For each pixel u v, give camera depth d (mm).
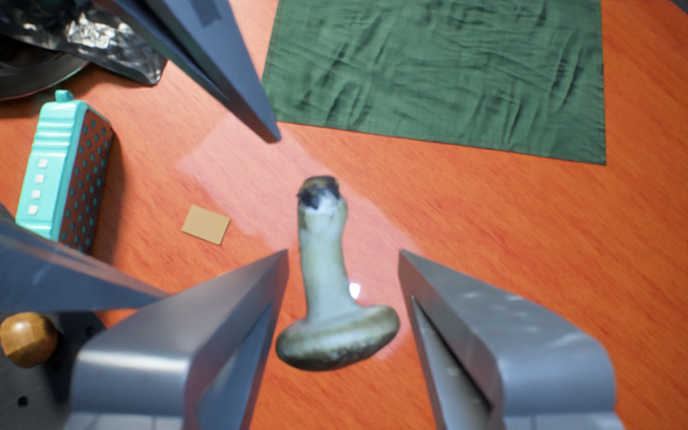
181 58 114
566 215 469
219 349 83
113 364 69
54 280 87
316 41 513
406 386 429
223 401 102
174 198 471
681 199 473
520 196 473
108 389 67
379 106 494
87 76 504
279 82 501
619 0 532
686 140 489
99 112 494
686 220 468
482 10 524
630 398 426
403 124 490
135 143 485
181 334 78
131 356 70
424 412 424
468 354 83
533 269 456
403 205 470
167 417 68
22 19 491
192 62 115
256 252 459
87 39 488
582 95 499
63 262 90
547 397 67
